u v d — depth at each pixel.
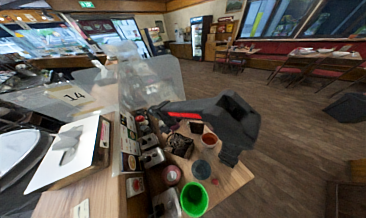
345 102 1.321
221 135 0.164
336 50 2.155
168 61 4.898
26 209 0.633
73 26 3.052
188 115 0.210
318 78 2.363
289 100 1.832
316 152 1.105
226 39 3.457
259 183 0.938
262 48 2.958
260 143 1.241
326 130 1.301
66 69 2.853
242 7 2.662
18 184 0.539
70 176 0.226
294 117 1.514
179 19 4.109
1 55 1.729
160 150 0.430
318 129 1.323
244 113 0.174
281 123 1.449
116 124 0.413
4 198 0.512
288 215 0.772
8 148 0.637
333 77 1.674
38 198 0.632
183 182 0.375
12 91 1.242
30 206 0.631
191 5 3.450
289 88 2.138
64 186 0.247
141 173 0.377
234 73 3.029
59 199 0.233
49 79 1.600
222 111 0.134
